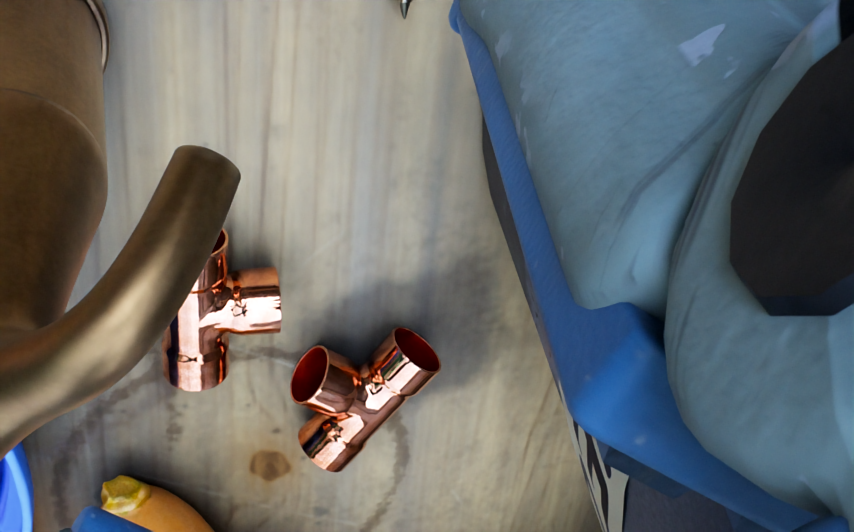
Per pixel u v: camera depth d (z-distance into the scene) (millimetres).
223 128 304
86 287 324
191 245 172
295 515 396
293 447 377
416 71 307
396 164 322
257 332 324
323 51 298
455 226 339
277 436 373
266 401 363
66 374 169
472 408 384
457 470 400
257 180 316
